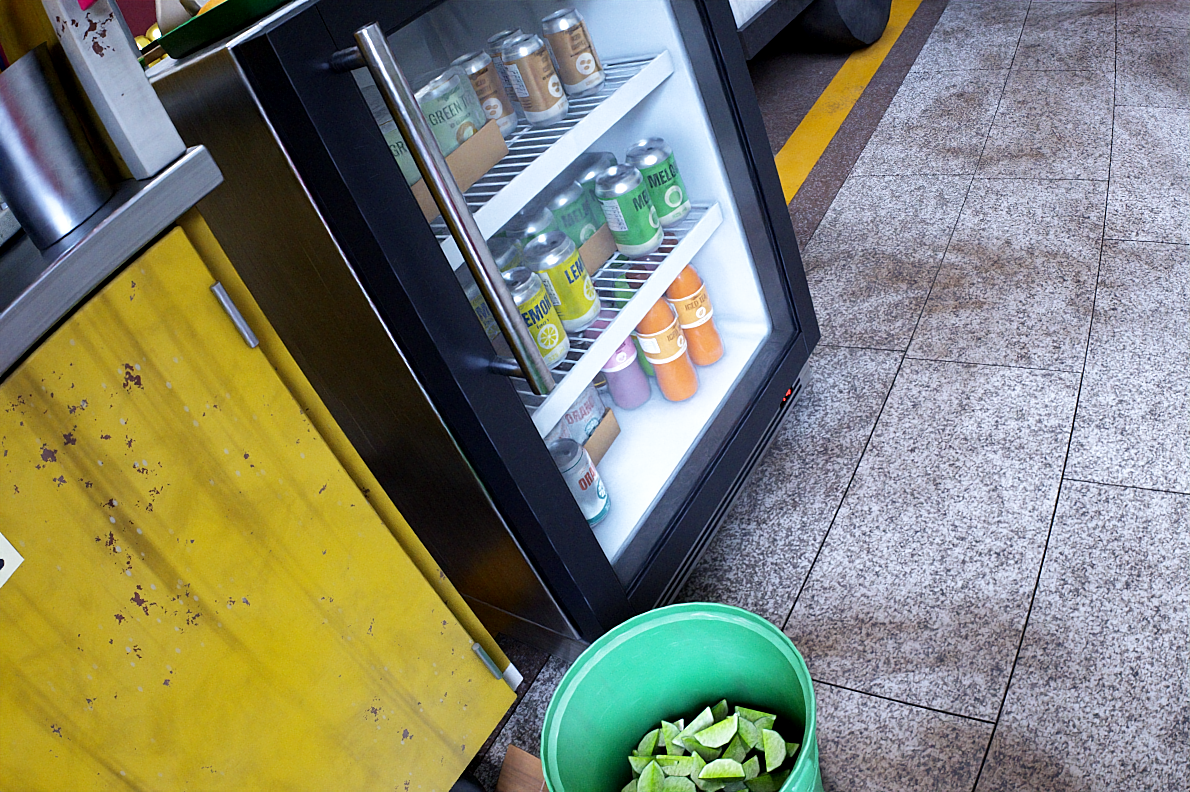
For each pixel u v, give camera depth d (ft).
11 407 1.380
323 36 1.940
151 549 1.652
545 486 2.796
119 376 1.561
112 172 1.761
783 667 2.563
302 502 1.948
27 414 1.409
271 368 1.844
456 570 3.637
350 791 2.135
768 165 3.679
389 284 2.279
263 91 1.984
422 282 2.299
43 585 1.456
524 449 2.697
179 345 1.661
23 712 1.409
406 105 1.940
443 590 2.406
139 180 1.640
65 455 1.482
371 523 2.116
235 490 1.804
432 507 3.263
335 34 1.966
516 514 2.850
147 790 1.654
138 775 1.636
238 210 2.501
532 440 2.721
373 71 1.885
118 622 1.597
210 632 1.779
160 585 1.674
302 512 1.951
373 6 2.037
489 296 2.260
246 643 1.857
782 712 2.807
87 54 1.404
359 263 2.294
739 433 3.751
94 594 1.550
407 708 2.273
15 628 1.403
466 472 2.843
